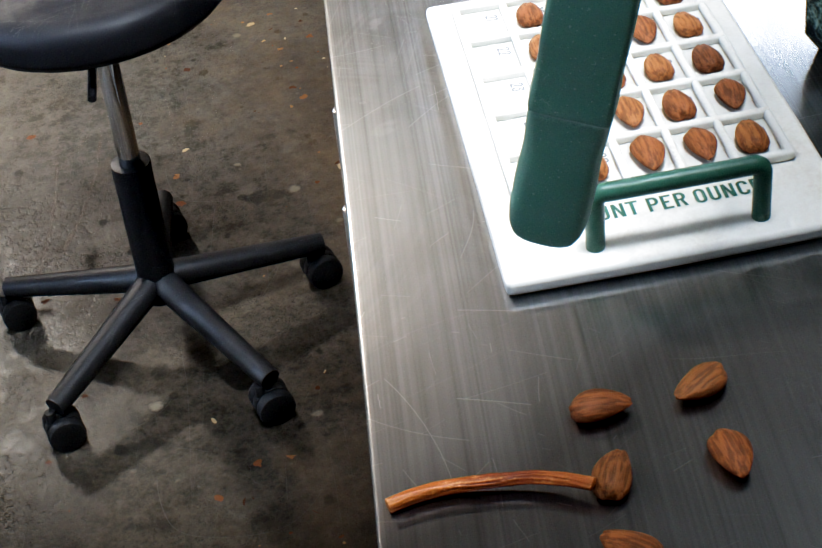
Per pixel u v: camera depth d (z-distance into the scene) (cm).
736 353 52.7
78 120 250.5
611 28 29.3
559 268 57.8
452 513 49.0
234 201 223.0
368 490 168.3
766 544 44.8
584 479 48.0
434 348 56.4
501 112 67.2
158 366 193.9
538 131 31.4
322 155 229.2
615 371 53.3
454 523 48.6
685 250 57.2
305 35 261.5
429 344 56.7
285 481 172.0
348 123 71.0
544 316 56.7
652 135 63.8
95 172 236.2
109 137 244.3
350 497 167.8
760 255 57.1
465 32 73.8
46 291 199.9
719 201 59.3
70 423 180.6
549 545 46.9
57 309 207.9
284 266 207.5
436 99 71.4
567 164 31.6
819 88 65.9
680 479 48.1
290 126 237.7
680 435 49.8
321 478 171.3
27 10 164.3
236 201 222.9
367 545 161.0
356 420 178.7
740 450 47.7
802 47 69.1
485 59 72.1
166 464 177.9
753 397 50.6
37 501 175.9
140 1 161.5
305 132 235.5
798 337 52.6
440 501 49.6
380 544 48.5
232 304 202.3
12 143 247.8
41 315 207.3
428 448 51.9
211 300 203.9
